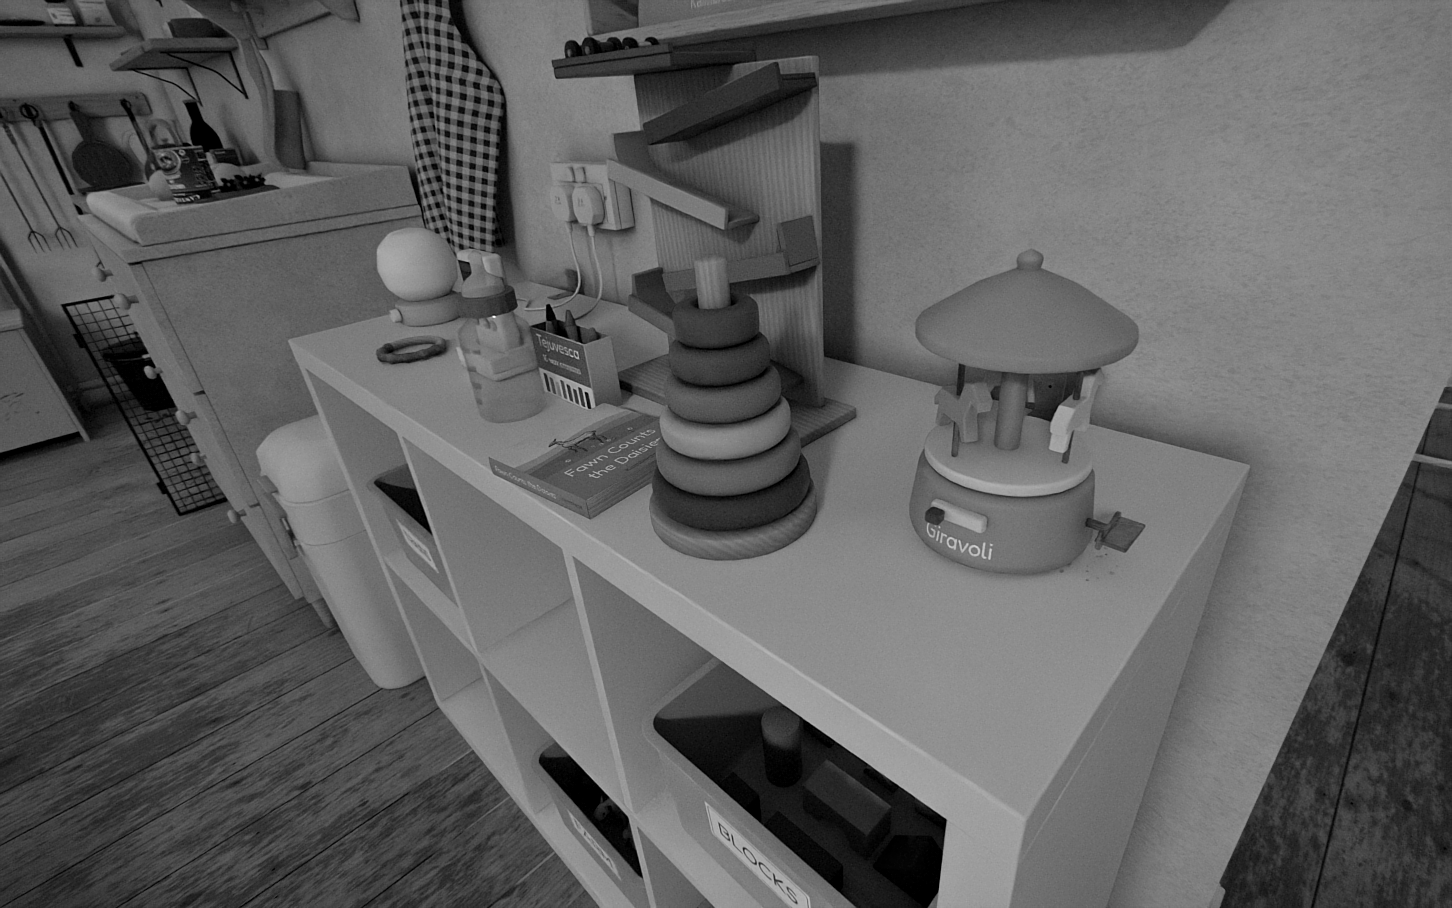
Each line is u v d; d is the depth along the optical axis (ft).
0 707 4.698
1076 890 1.696
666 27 2.191
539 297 3.672
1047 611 1.307
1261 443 1.748
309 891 3.444
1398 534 5.406
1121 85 1.661
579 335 2.338
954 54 1.906
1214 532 1.578
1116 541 1.318
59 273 9.092
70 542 6.554
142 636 5.266
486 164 3.673
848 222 2.369
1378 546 5.293
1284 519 1.778
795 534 1.544
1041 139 1.834
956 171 2.031
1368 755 3.740
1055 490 1.314
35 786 4.107
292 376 4.472
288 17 5.068
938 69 1.953
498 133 3.619
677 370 1.432
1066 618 1.287
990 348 1.185
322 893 3.431
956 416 1.354
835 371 2.463
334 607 4.344
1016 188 1.929
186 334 4.019
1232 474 1.693
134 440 8.631
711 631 1.381
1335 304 1.539
